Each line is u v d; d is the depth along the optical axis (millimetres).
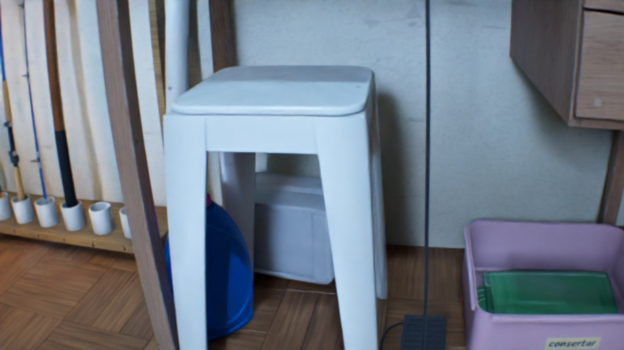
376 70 1054
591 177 1048
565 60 580
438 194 1134
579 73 530
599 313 870
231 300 890
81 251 1190
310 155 1155
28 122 1273
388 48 1031
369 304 698
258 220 1041
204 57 1110
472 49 998
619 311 897
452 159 1097
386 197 1160
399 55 1032
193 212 693
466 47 999
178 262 724
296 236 1026
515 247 1050
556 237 1023
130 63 672
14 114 1273
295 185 1062
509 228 1036
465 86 1030
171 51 1025
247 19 1060
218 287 864
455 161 1097
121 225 1190
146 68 1146
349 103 631
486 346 789
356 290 693
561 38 594
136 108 698
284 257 1056
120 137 694
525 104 1019
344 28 1032
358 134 624
